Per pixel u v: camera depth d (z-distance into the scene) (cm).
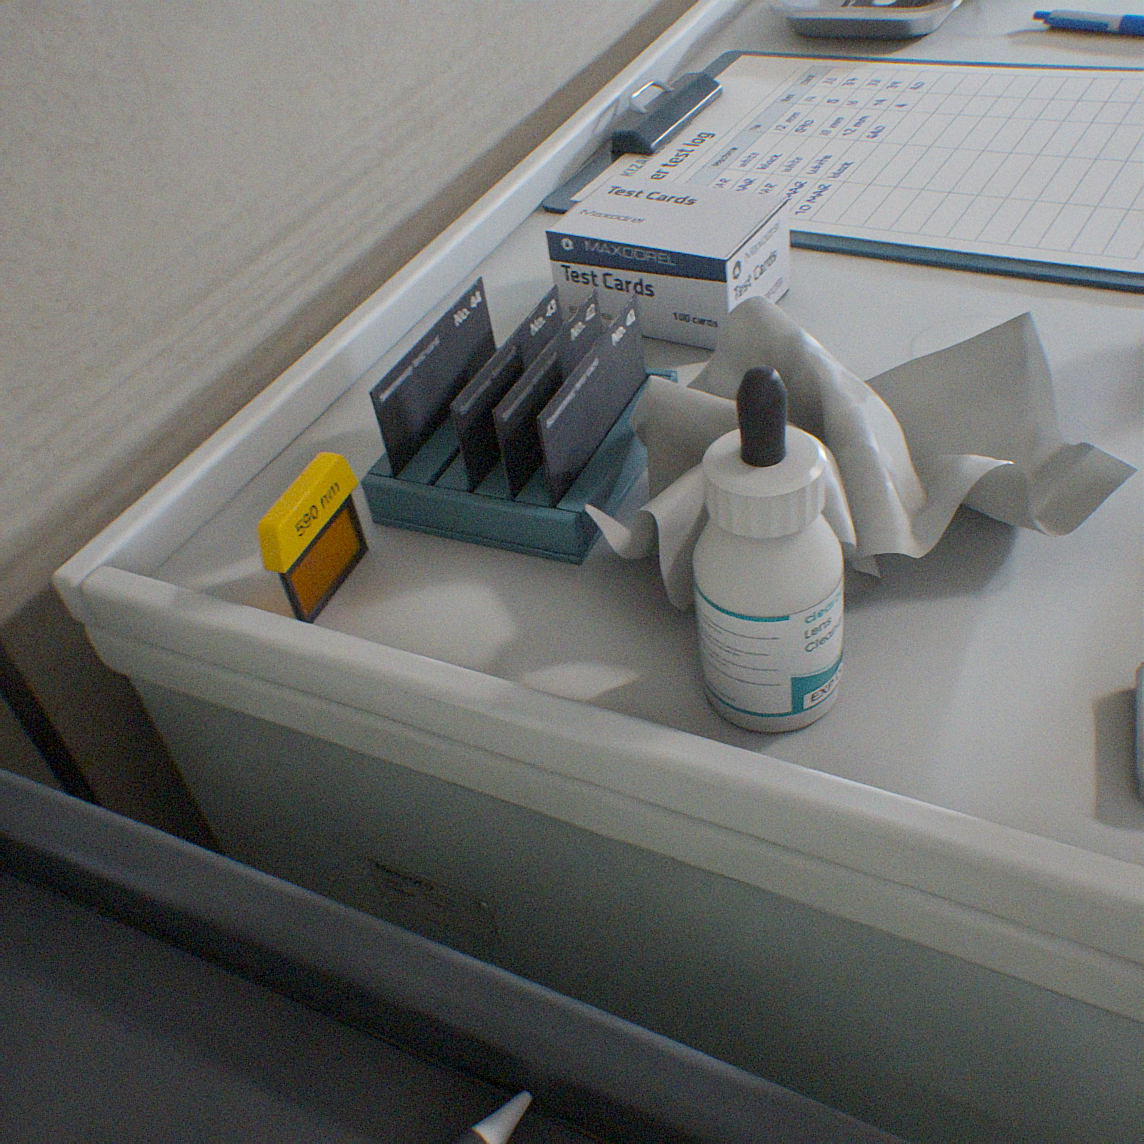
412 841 45.0
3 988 28.1
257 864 53.9
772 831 32.8
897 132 65.6
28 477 47.4
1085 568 39.5
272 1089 25.3
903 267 55.6
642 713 37.4
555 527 42.2
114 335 49.7
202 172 52.0
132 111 48.2
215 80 51.7
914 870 31.0
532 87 74.1
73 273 47.3
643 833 35.9
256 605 43.9
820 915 35.4
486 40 68.7
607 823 36.5
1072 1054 34.0
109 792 54.9
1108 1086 34.2
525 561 43.7
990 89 67.9
